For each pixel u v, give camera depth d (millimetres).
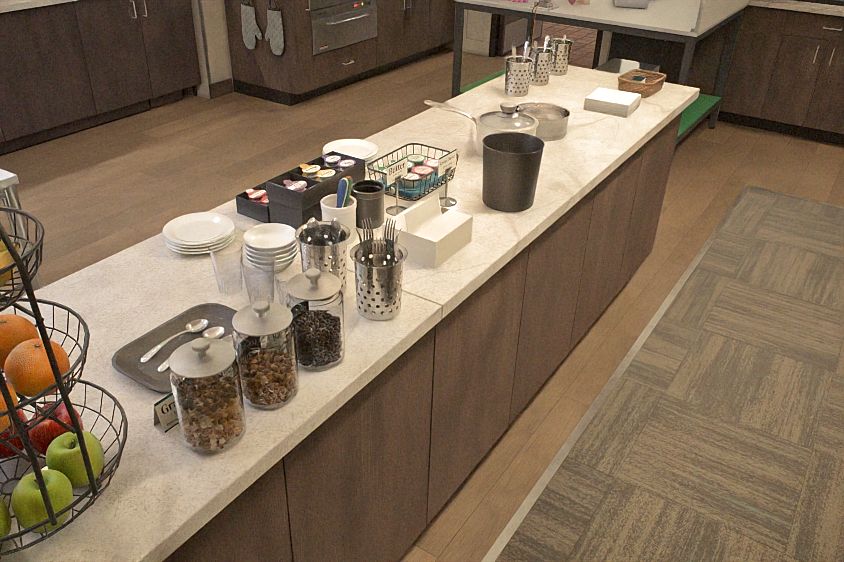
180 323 1437
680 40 4007
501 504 2183
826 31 4637
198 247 1696
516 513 2155
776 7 4710
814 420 2539
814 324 3055
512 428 2468
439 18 6532
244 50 5405
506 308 1983
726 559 2033
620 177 2535
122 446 1033
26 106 4397
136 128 4898
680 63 5213
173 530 1026
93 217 3750
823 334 2993
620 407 2574
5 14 4135
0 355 963
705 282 3330
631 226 2883
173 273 1627
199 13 5165
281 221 1812
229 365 1097
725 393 2653
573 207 2202
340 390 1295
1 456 1090
